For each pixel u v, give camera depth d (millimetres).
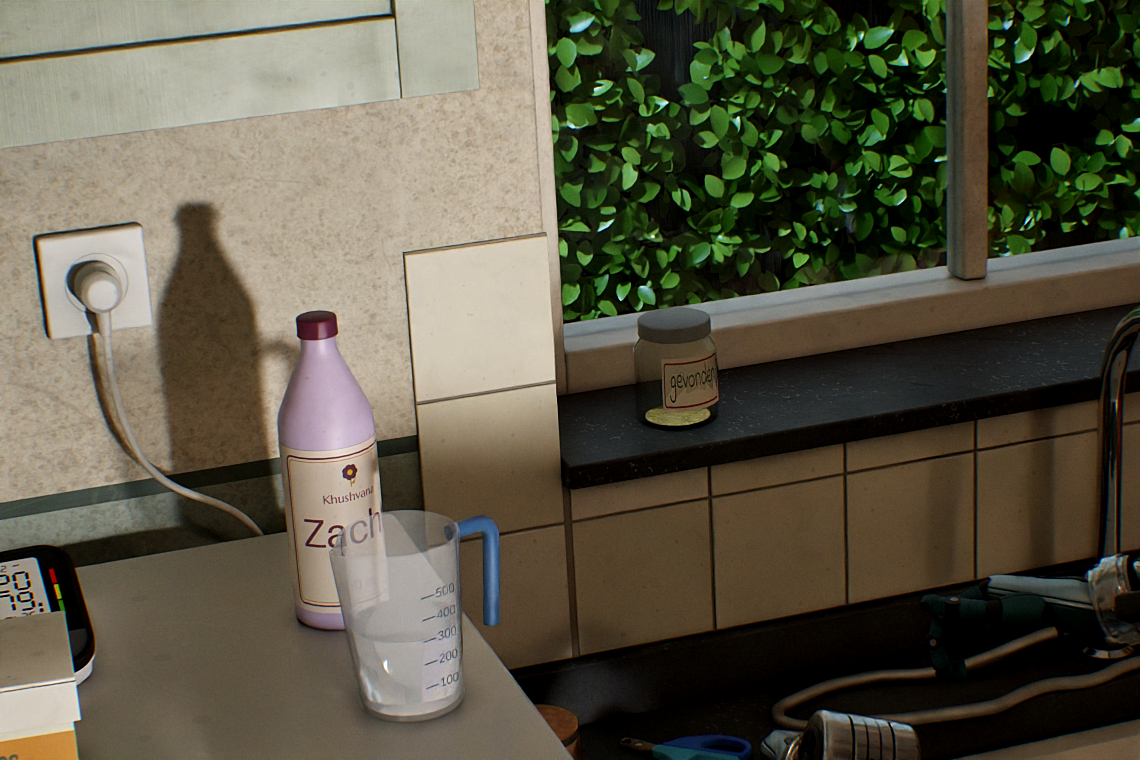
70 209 1938
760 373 2322
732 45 4609
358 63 1615
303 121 1976
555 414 2117
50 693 1539
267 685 1744
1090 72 4880
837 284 2444
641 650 2208
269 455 2052
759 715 2205
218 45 1582
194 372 2010
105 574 1953
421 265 2038
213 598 1896
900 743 1635
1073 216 4995
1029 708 2209
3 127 1554
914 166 4789
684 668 2220
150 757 1649
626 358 2309
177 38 1580
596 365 2301
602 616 2191
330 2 1605
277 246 2001
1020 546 2309
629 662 2200
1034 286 2426
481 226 2051
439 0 1619
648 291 4694
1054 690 2215
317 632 1825
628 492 2161
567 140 4564
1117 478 2224
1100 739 2214
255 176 1977
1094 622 1740
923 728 2179
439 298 2051
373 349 2054
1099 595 1730
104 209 1947
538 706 2113
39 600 1789
